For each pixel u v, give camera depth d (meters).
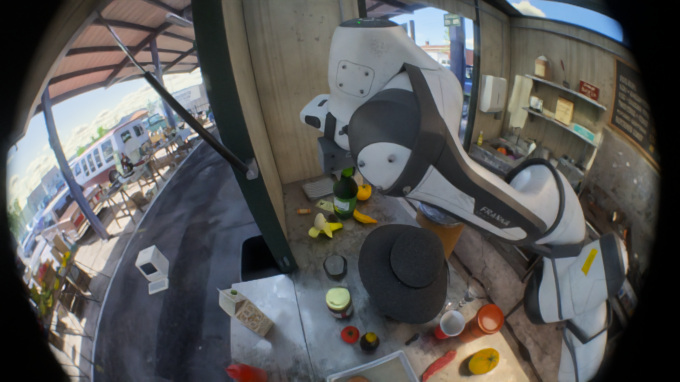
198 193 3.106
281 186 1.251
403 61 0.172
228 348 1.067
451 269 0.641
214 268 1.765
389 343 0.465
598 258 0.068
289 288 0.676
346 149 0.321
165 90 0.270
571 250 0.117
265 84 0.941
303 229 0.937
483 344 0.364
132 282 1.447
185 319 1.225
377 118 0.135
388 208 0.992
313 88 1.026
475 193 0.131
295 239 0.887
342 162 0.356
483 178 0.129
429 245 0.412
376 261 0.491
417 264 0.398
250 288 0.677
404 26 2.206
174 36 4.915
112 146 3.346
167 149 4.139
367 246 0.528
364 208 1.015
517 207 0.124
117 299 1.161
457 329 0.394
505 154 1.458
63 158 1.017
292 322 0.559
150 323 1.076
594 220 0.473
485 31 1.004
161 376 0.646
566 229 0.124
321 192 1.164
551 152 1.006
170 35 4.590
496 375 0.250
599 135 0.474
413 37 2.186
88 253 1.672
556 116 0.861
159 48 5.078
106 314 0.904
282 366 0.424
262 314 0.500
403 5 5.557
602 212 0.461
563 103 0.743
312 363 0.434
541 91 0.996
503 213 0.131
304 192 1.194
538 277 0.176
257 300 0.633
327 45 0.911
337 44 0.176
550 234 0.140
